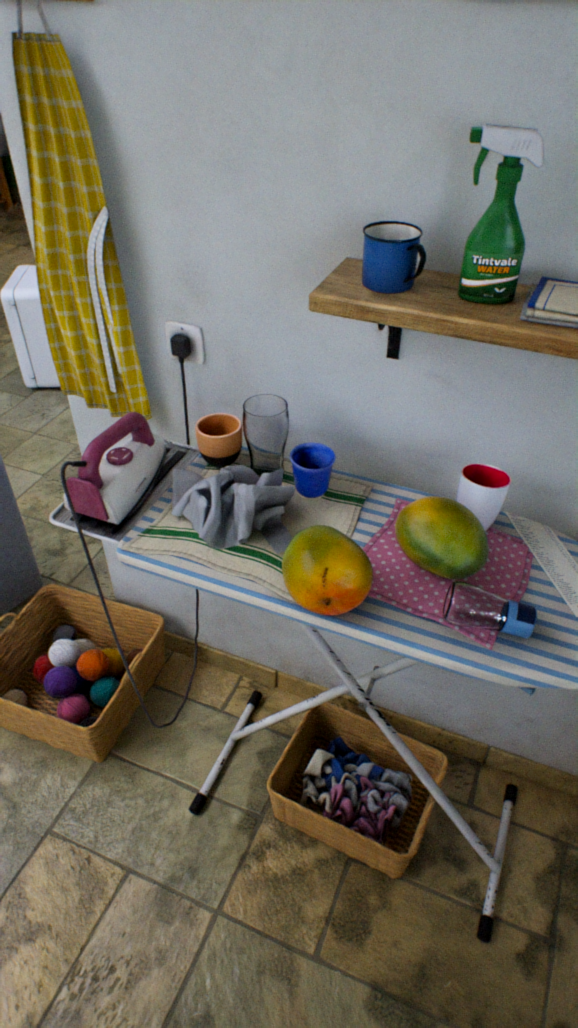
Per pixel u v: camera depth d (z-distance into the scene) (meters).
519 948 1.495
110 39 1.088
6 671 1.948
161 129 1.144
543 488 1.267
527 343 0.945
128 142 1.181
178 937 1.509
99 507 1.200
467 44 0.909
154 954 1.484
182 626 2.030
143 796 1.755
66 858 1.637
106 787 1.773
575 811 1.728
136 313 1.397
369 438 1.354
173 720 1.837
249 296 1.269
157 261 1.302
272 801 1.650
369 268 1.016
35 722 1.777
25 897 1.571
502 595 1.091
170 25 1.041
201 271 1.277
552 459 1.224
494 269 0.963
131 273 1.342
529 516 1.316
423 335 1.180
